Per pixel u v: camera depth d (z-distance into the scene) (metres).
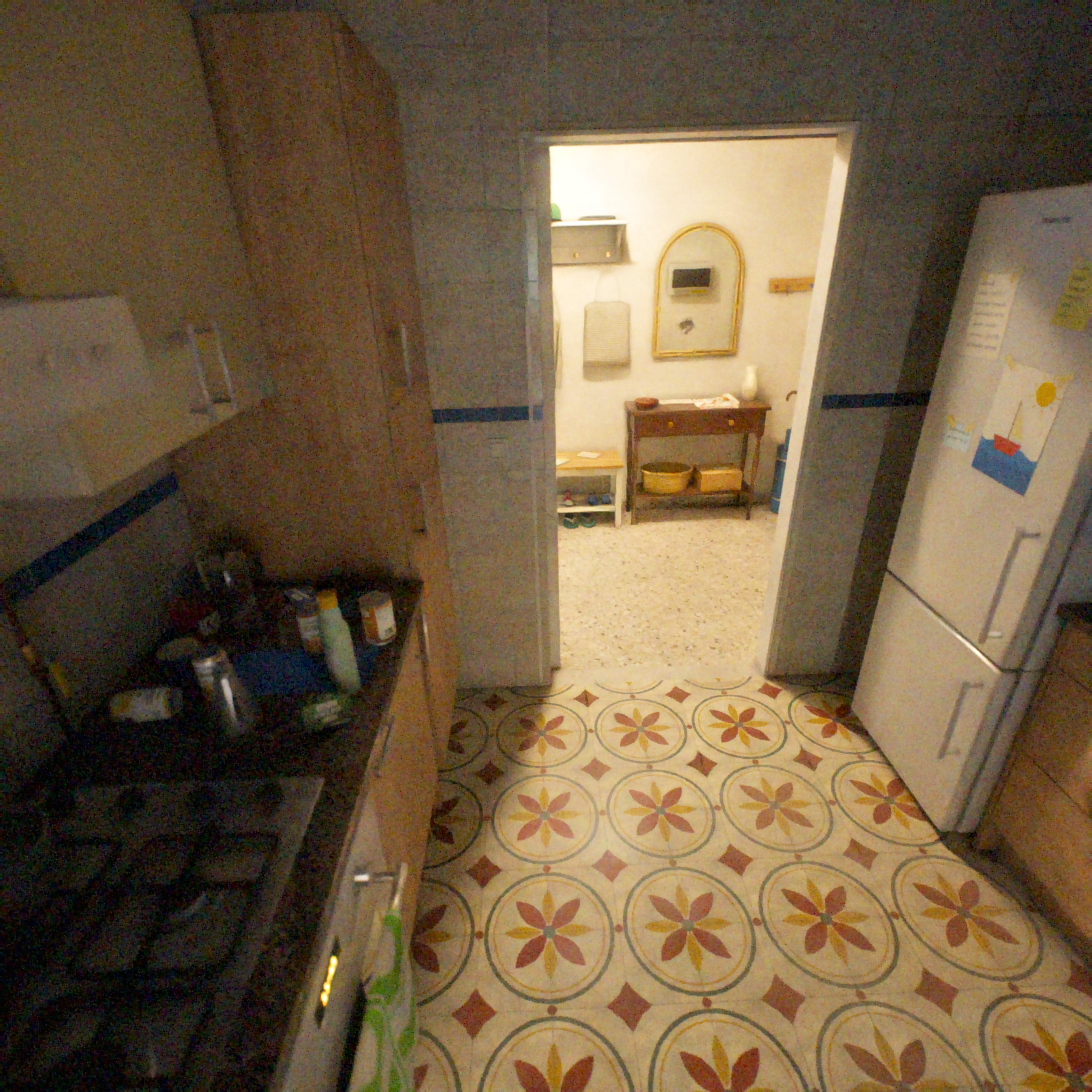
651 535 4.094
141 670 1.403
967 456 1.756
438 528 2.185
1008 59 1.753
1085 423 1.378
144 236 0.988
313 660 1.415
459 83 1.741
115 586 1.375
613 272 3.799
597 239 3.701
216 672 1.164
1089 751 1.513
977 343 1.697
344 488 1.638
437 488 2.198
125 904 0.888
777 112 1.794
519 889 1.863
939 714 1.925
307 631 1.396
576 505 4.228
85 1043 0.728
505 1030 1.528
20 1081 0.699
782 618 2.603
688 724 2.479
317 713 1.190
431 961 1.682
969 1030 1.499
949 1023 1.513
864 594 2.558
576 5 1.671
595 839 2.012
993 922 1.731
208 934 0.845
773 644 2.663
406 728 1.633
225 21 1.196
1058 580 1.541
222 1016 0.753
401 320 1.681
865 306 2.044
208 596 1.474
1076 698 1.543
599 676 2.772
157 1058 0.715
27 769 1.121
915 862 1.904
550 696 2.658
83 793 1.075
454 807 2.144
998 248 1.611
